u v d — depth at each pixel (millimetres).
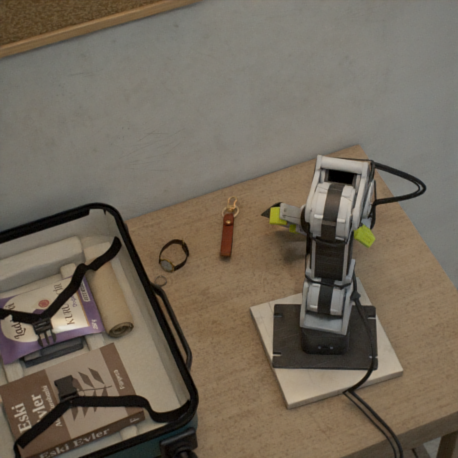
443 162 2297
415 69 2030
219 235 1984
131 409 1690
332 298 1676
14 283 1899
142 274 1800
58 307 1816
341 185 1576
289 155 2073
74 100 1748
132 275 1893
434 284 1896
